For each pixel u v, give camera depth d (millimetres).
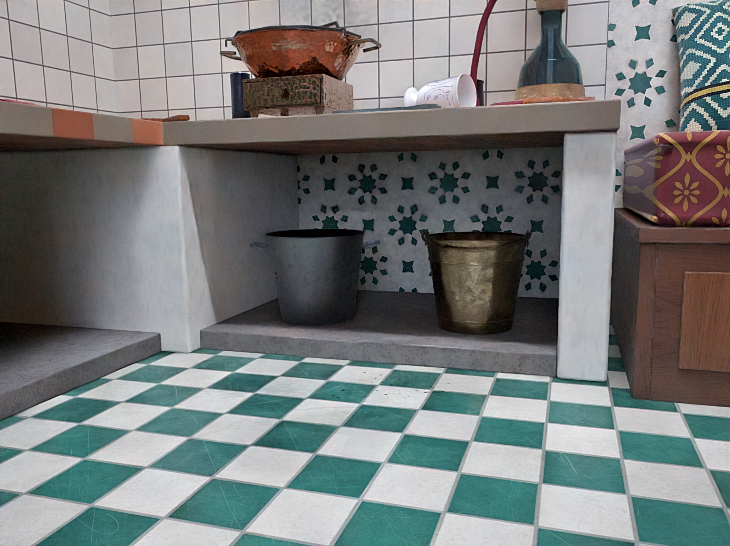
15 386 1031
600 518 690
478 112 1117
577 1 1578
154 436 930
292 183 1849
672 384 1031
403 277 1829
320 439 909
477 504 723
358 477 792
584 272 1120
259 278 1669
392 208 1809
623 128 1592
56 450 888
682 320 1008
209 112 1940
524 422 961
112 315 1420
